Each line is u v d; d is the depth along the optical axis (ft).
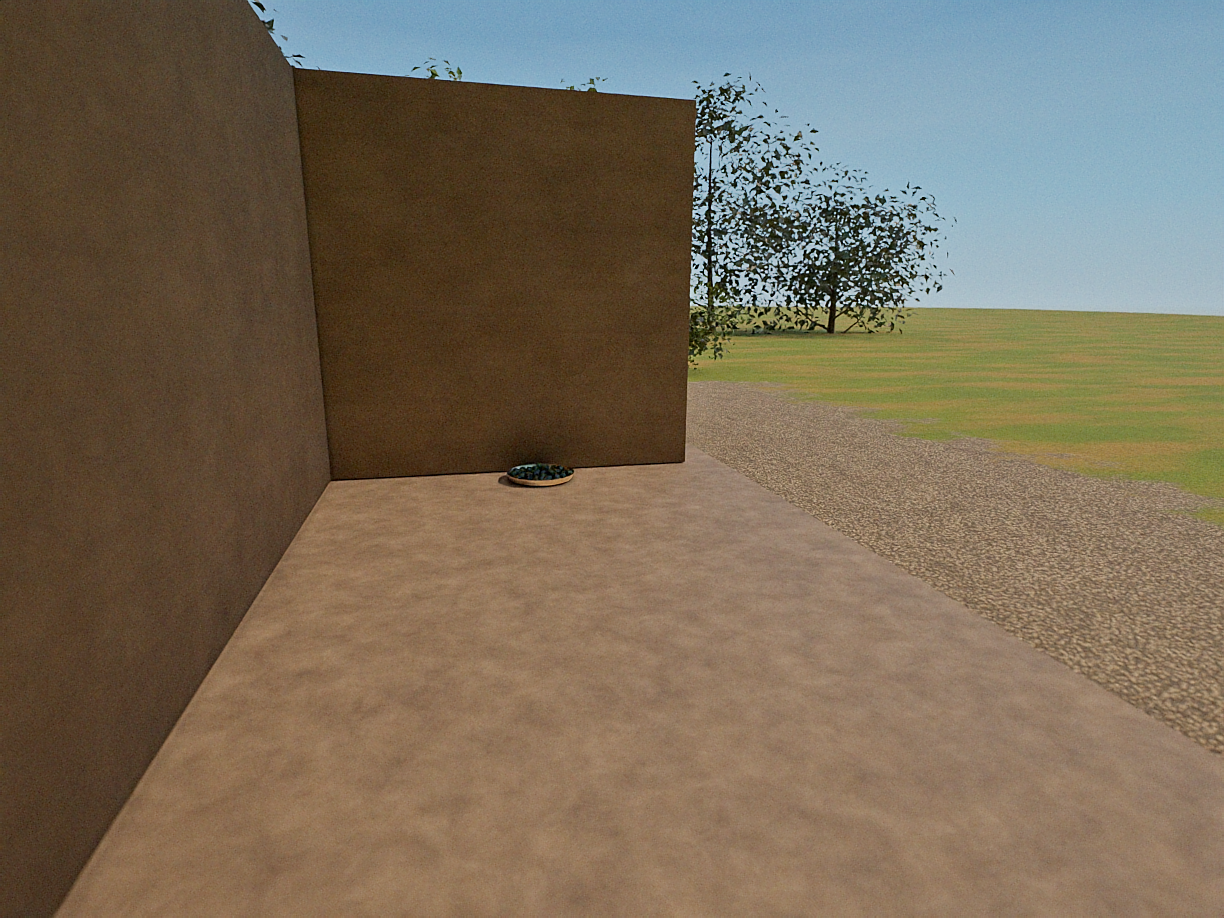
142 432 6.393
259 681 7.654
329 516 13.466
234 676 7.751
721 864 5.210
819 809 5.782
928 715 7.109
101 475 5.611
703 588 10.212
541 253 16.001
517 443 16.905
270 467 10.792
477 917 4.749
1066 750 6.567
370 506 14.133
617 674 7.847
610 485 15.864
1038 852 5.345
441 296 15.689
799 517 13.606
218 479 8.388
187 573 7.287
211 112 8.807
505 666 8.002
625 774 6.192
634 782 6.090
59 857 4.784
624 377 17.173
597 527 12.923
